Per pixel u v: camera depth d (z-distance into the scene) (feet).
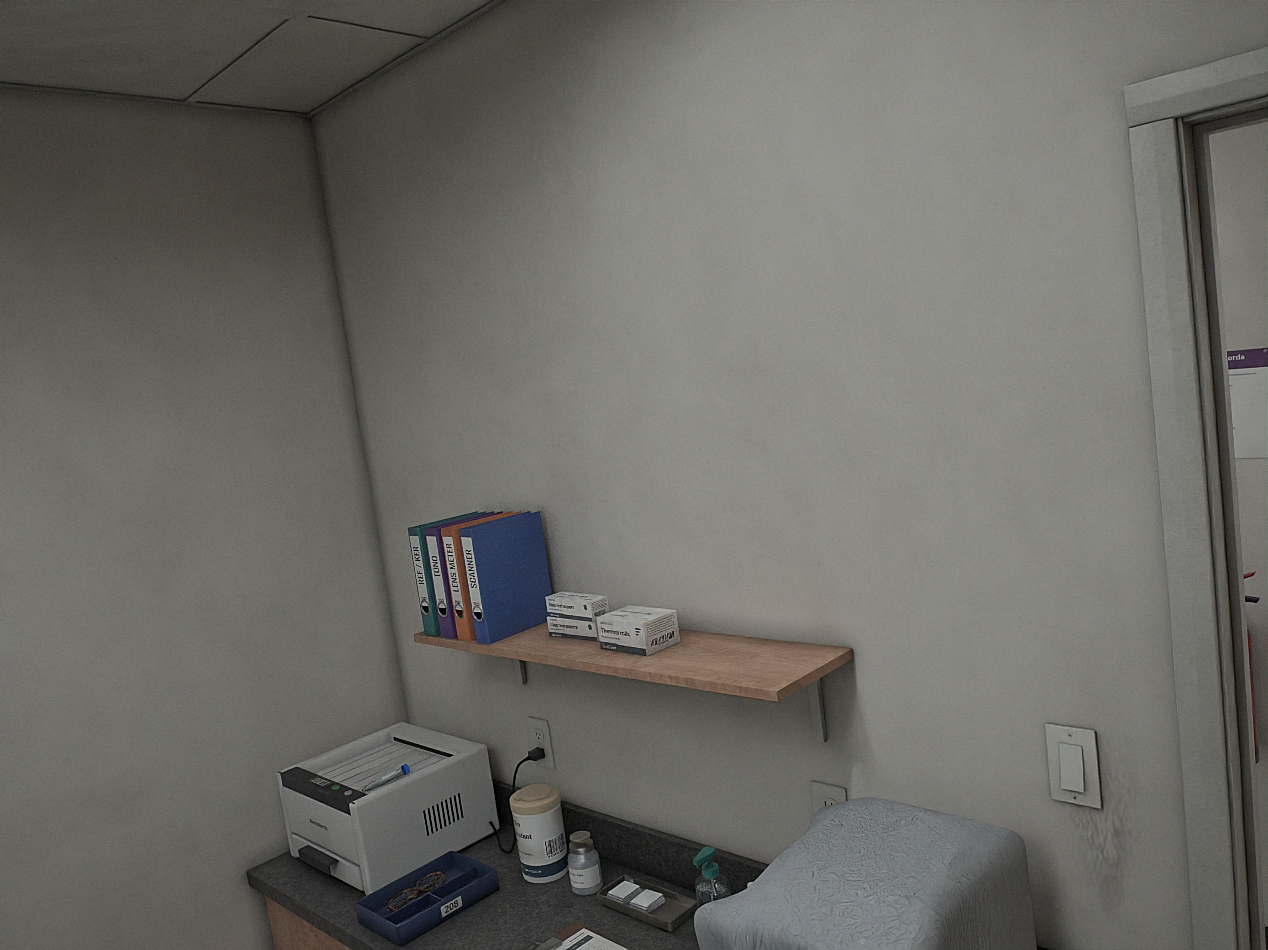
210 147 7.372
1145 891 4.279
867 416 4.868
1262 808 8.358
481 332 6.892
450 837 7.126
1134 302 3.926
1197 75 3.598
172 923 6.979
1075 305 4.089
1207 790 3.990
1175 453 3.871
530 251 6.397
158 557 7.007
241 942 7.342
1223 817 3.970
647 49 5.446
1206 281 3.857
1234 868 4.003
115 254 6.853
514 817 6.627
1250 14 3.486
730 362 5.408
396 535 8.122
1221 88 3.554
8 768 6.265
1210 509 3.855
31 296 6.456
